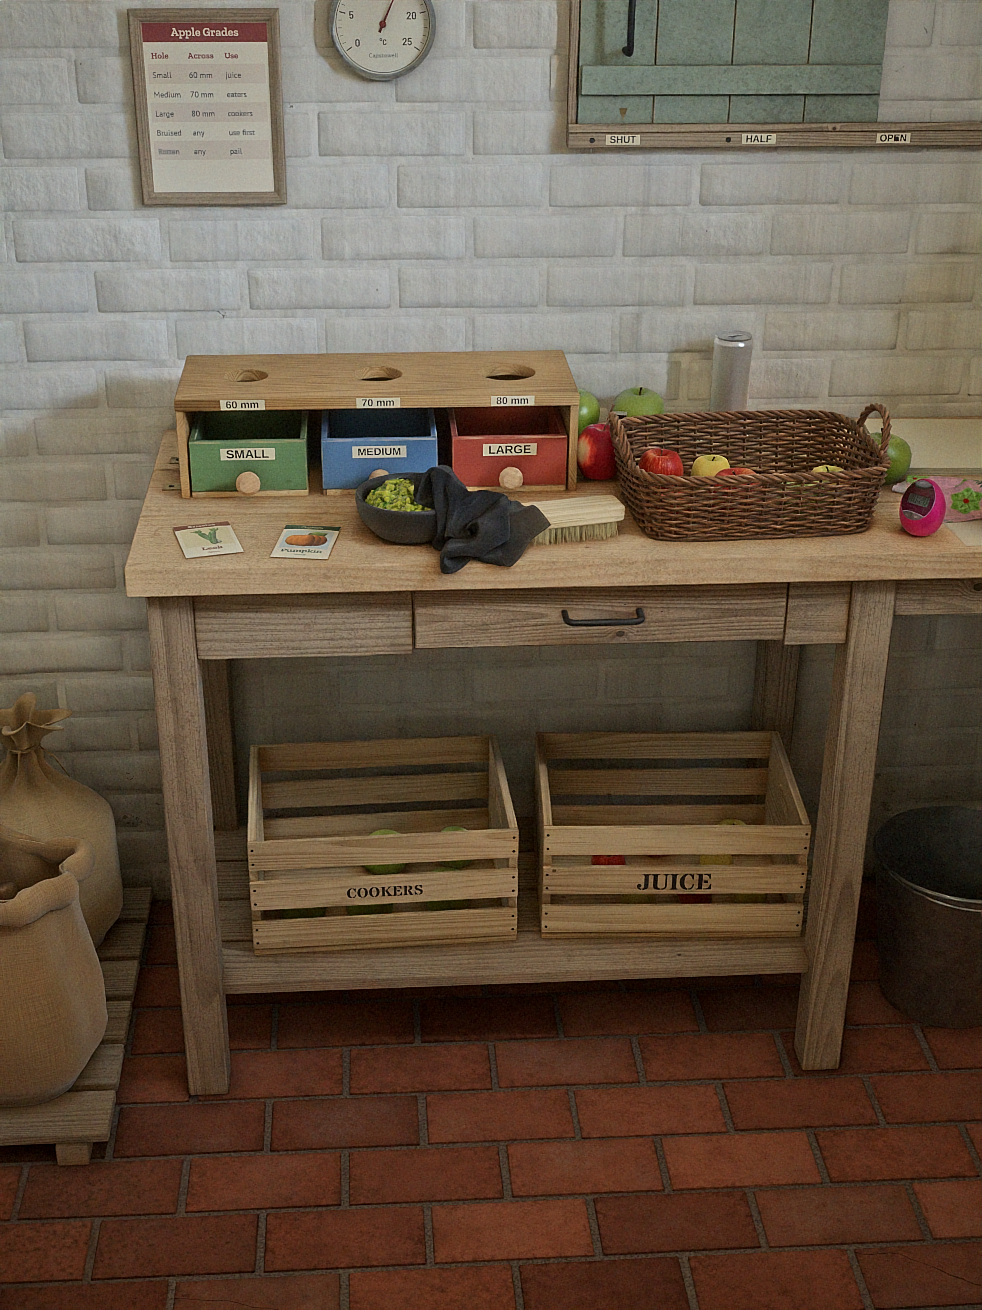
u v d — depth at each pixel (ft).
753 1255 7.777
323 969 8.600
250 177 8.386
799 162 8.571
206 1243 7.819
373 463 8.043
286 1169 8.243
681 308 8.858
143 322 8.692
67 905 8.152
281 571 7.370
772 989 9.505
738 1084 8.803
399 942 8.757
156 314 8.686
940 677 9.897
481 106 8.353
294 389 7.965
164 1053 9.005
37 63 8.121
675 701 9.858
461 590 7.586
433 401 7.911
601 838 8.576
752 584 7.670
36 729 8.909
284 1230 7.895
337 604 7.596
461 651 9.614
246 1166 8.258
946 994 9.080
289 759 9.308
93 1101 8.395
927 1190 8.144
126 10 8.046
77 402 8.846
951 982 9.028
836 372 9.055
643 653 9.700
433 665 9.653
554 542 7.611
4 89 8.160
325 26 8.136
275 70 8.159
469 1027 9.194
